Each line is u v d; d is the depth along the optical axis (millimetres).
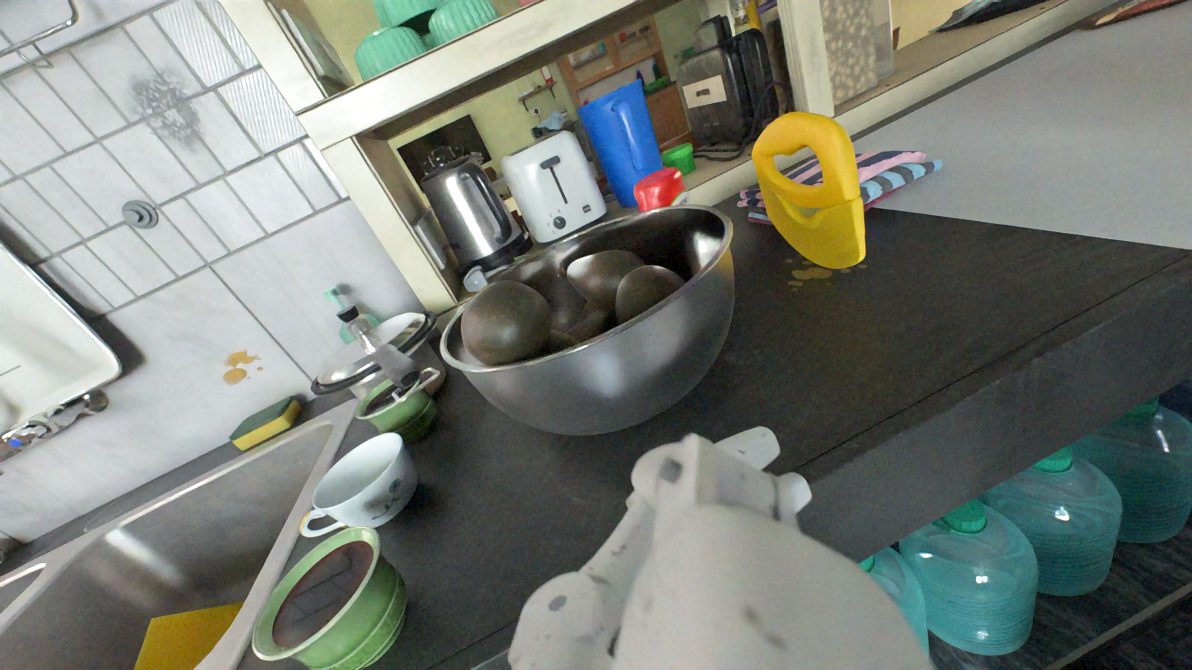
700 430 356
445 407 573
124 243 658
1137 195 377
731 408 362
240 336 746
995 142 567
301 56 597
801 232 495
